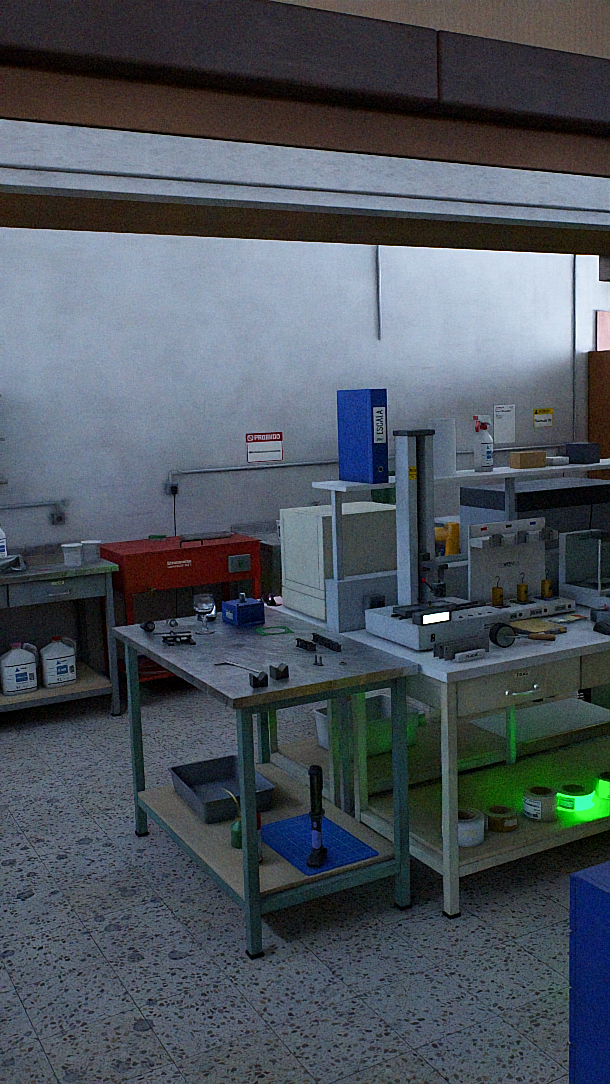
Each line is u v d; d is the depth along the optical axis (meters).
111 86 0.723
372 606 3.950
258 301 6.780
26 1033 2.958
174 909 3.650
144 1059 2.825
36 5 0.659
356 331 7.170
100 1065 2.805
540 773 4.289
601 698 5.357
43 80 0.700
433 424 4.118
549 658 3.551
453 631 3.661
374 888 3.754
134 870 3.964
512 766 4.379
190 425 6.645
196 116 0.755
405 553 3.878
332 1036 2.897
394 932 3.444
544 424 8.096
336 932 3.456
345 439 4.000
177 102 0.747
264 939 3.428
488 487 4.812
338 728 4.070
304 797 4.119
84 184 0.729
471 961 3.253
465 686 3.421
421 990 3.105
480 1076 2.707
